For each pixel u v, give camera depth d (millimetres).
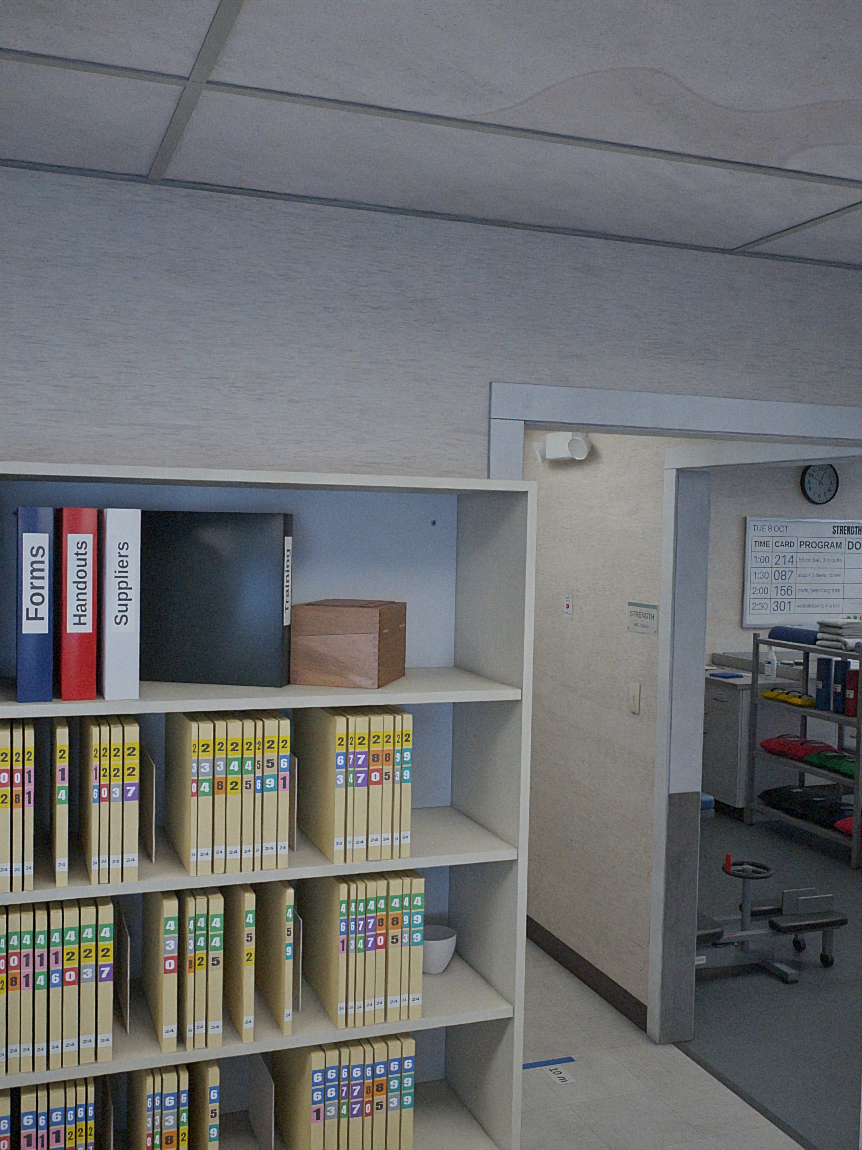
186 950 1819
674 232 2321
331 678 1959
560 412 2333
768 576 8273
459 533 2254
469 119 1701
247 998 1841
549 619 4900
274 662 1933
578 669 4650
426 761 2271
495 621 2086
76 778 2039
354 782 1886
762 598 8265
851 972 4760
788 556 8325
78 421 2022
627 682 4284
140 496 2052
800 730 7226
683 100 1609
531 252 2307
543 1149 3353
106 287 2027
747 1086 3761
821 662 6629
